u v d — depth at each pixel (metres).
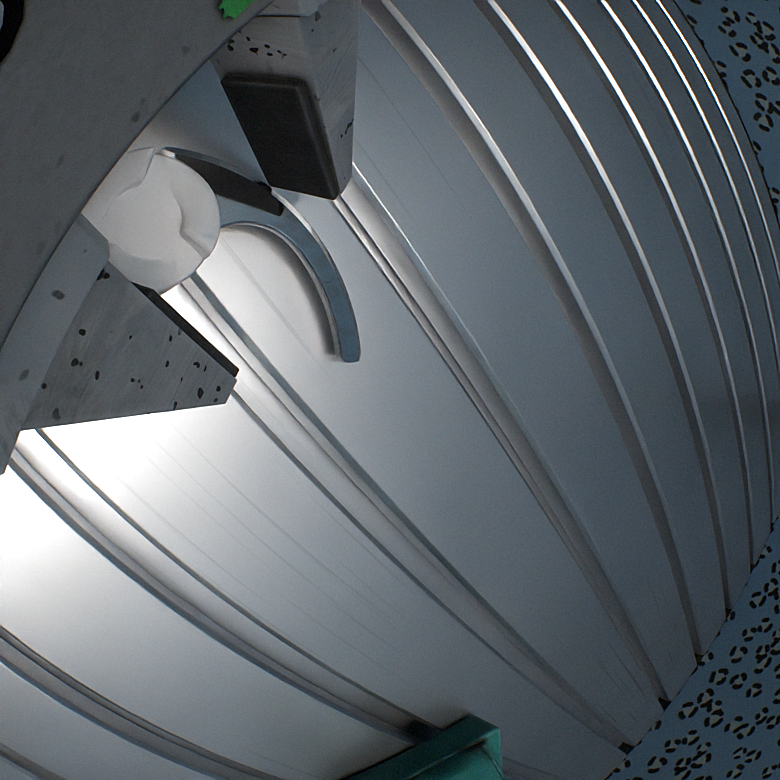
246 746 0.116
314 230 0.117
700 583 0.261
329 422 0.123
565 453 0.169
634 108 0.184
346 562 0.129
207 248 0.078
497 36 0.141
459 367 0.157
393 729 0.150
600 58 0.172
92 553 0.095
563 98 0.158
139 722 0.111
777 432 0.317
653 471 0.205
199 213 0.077
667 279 0.199
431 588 0.160
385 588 0.136
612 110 0.175
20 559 0.086
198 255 0.081
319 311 0.119
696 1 0.213
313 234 0.110
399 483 0.135
